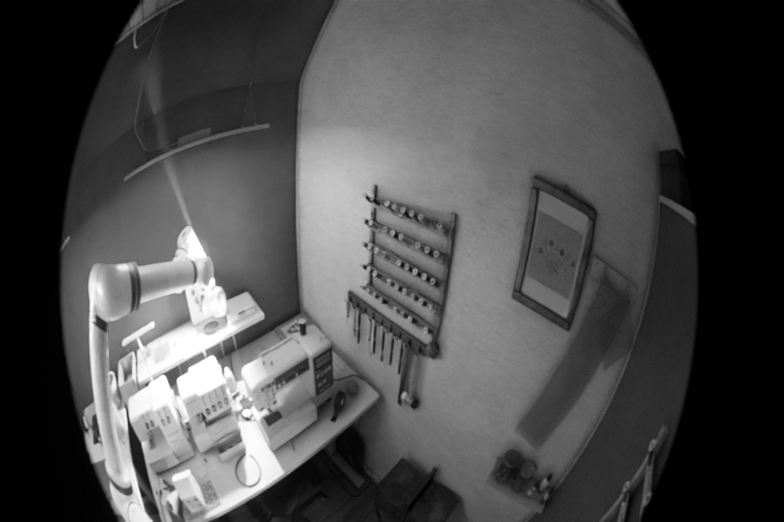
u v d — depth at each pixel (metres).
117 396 0.565
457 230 0.913
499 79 0.648
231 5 0.610
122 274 0.349
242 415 1.120
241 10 0.680
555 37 0.432
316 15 1.001
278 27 0.922
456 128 0.813
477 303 0.919
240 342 1.522
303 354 1.118
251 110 1.159
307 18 0.985
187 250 0.889
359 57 1.003
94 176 0.326
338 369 1.501
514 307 0.815
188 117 0.866
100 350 0.248
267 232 1.493
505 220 0.776
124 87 0.303
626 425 0.305
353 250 1.325
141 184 0.732
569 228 0.606
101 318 0.275
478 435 1.029
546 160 0.621
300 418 1.105
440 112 0.836
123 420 0.533
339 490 1.683
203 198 1.100
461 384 1.044
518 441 0.881
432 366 1.136
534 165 0.656
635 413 0.269
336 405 1.233
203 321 1.208
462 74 0.732
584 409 0.637
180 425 0.784
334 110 1.192
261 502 1.446
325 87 1.197
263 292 1.582
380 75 0.959
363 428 1.681
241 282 1.435
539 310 0.721
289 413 1.111
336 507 1.565
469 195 0.847
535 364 0.787
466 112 0.769
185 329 1.124
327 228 1.435
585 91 0.431
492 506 1.035
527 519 0.850
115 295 0.306
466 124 0.783
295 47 1.100
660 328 0.225
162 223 0.919
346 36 1.015
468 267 0.915
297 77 1.282
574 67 0.428
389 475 1.263
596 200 0.518
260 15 0.787
